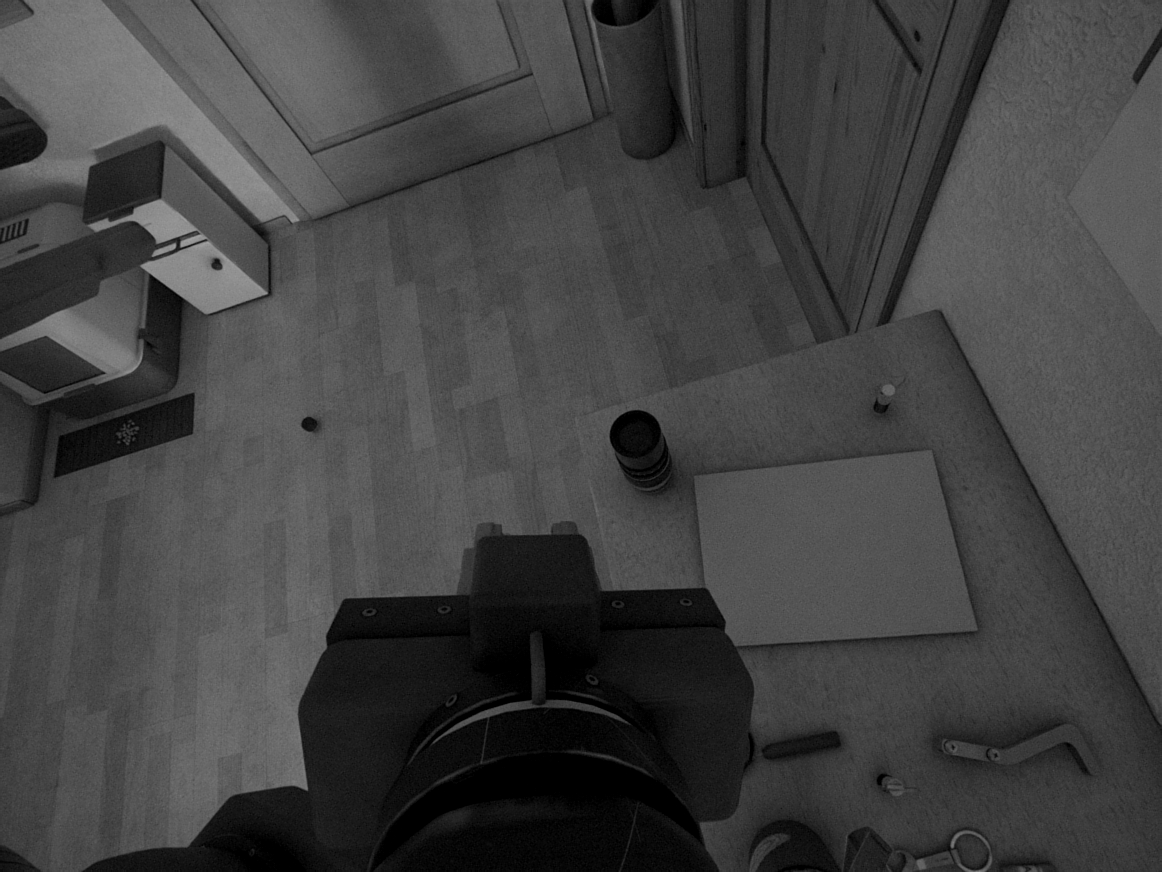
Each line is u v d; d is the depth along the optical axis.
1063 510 0.570
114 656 1.716
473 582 0.160
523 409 1.726
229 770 1.540
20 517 1.956
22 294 0.236
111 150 1.814
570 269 1.859
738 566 0.621
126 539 1.845
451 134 1.966
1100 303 0.454
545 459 1.659
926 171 0.601
